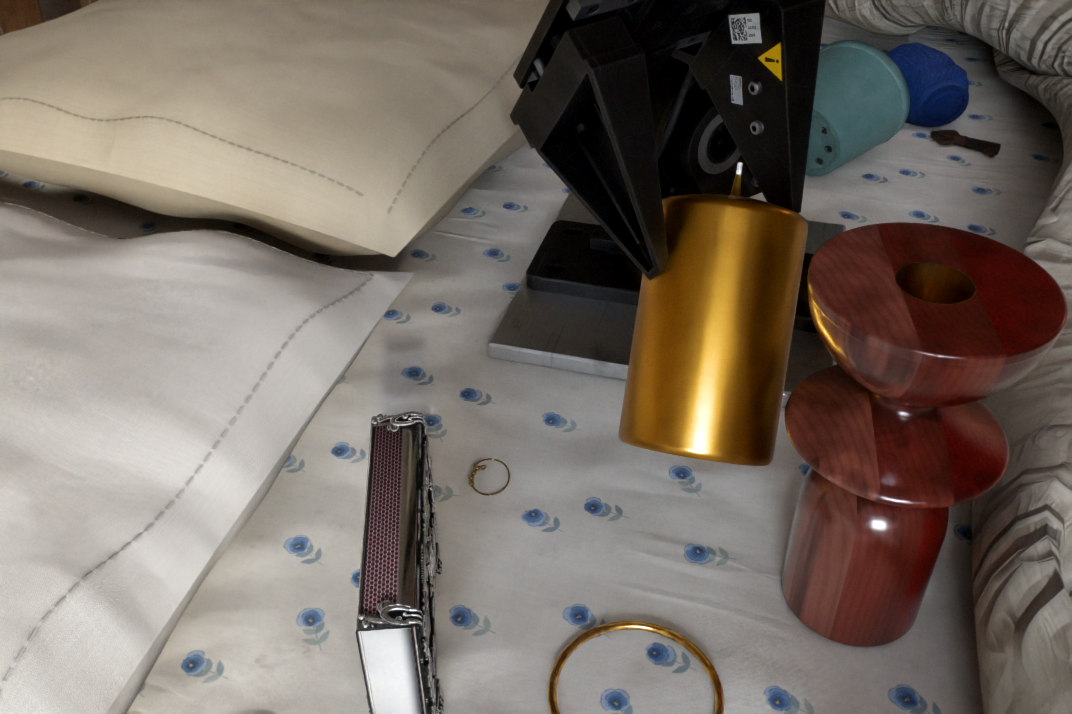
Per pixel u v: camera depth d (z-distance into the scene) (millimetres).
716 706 404
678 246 414
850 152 750
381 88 642
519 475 516
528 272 631
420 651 354
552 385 575
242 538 484
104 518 362
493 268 675
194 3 729
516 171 788
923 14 911
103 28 706
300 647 433
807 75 424
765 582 459
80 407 389
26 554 333
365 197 582
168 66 674
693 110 533
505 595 454
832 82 743
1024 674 345
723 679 418
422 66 671
